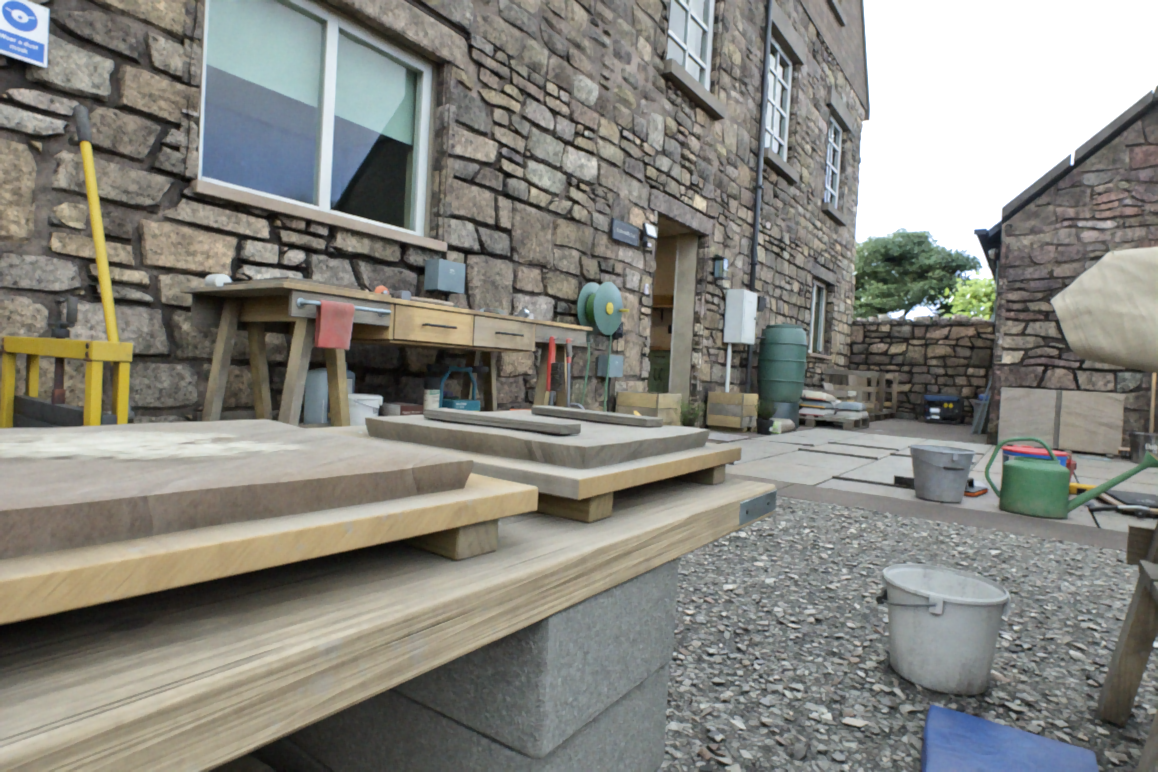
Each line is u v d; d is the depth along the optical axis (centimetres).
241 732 26.4
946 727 103.2
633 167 540.2
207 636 29.2
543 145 444.3
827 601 167.9
